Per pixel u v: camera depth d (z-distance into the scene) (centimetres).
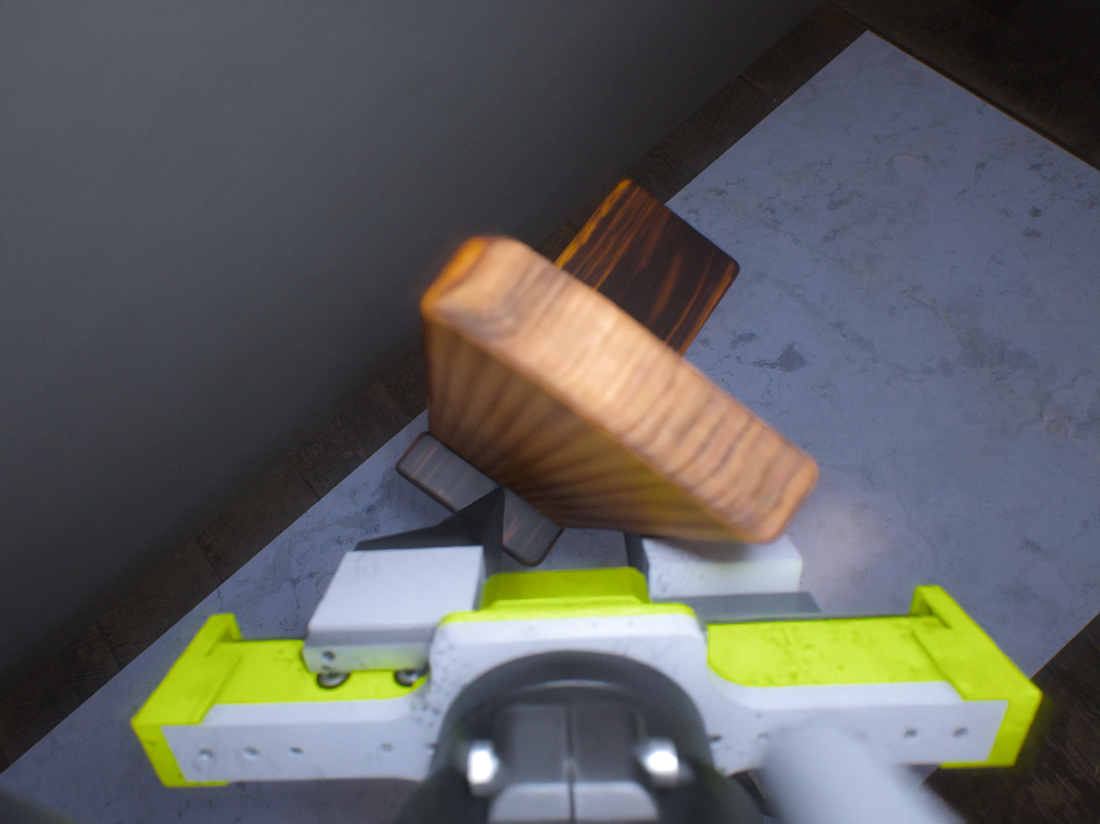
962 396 44.9
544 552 23.4
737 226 51.9
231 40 33.7
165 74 32.8
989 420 44.1
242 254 45.0
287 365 58.2
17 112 29.8
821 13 56.5
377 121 44.2
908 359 46.3
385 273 57.7
